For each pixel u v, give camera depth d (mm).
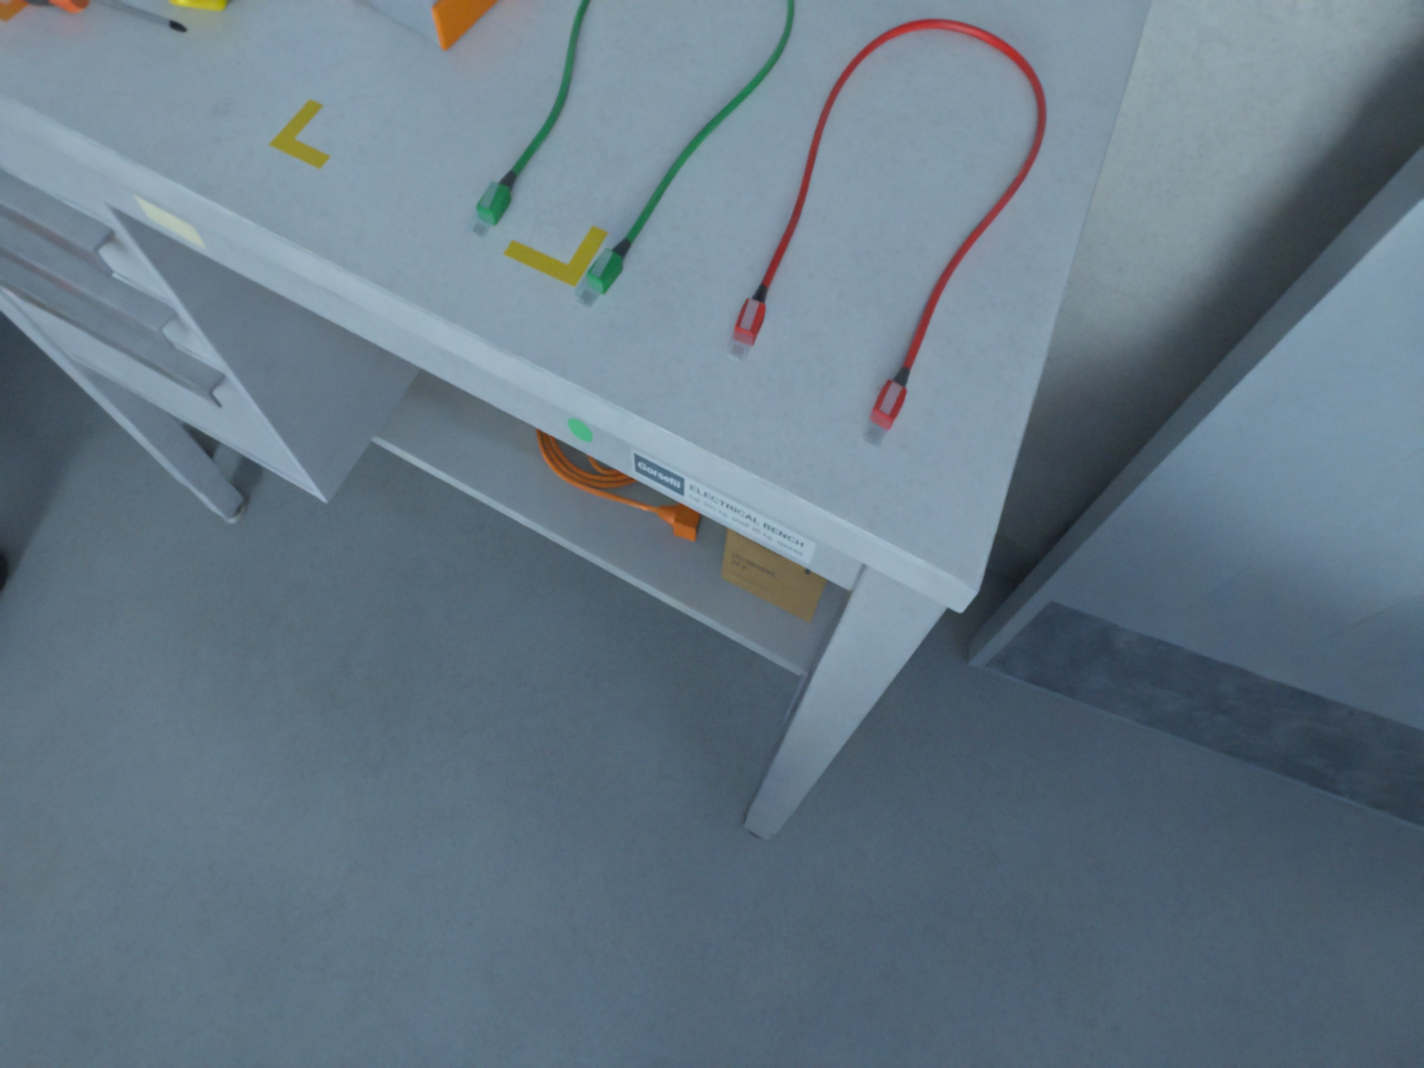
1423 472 693
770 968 1129
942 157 494
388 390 961
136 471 1416
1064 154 498
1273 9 634
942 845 1203
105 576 1335
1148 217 799
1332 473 726
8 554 1346
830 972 1130
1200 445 751
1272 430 709
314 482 892
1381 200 562
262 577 1343
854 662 523
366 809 1199
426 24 509
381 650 1298
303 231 454
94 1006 1088
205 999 1094
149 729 1237
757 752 1251
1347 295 589
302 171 473
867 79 521
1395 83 635
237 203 461
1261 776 1260
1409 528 748
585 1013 1100
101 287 676
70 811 1186
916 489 398
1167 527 861
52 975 1102
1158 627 1023
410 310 439
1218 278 812
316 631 1308
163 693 1260
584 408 428
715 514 462
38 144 532
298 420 831
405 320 451
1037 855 1201
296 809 1196
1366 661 932
